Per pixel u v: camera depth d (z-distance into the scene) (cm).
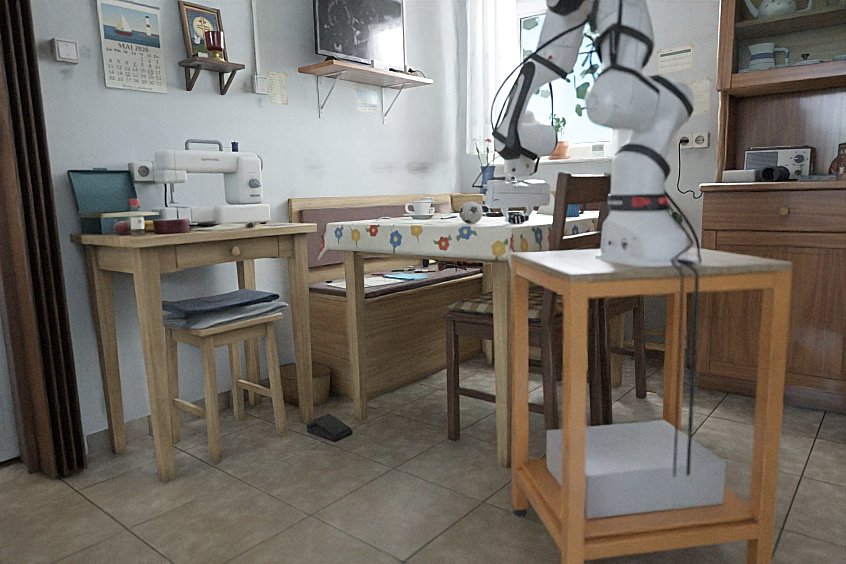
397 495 167.6
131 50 200.3
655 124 124.7
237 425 221.7
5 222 172.9
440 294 276.8
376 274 282.2
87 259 190.2
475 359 299.4
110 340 194.4
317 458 192.3
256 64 237.9
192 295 225.3
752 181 223.4
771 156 238.2
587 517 125.9
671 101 123.1
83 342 196.3
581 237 182.2
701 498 129.6
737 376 232.1
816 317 212.8
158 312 172.3
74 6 186.6
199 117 221.9
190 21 214.2
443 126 336.8
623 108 119.6
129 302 207.0
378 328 245.5
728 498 133.1
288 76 251.7
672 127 124.2
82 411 197.7
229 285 237.3
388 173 304.4
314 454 195.3
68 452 184.4
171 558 141.1
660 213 123.2
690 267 112.3
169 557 141.5
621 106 119.3
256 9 237.2
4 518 161.3
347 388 246.8
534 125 161.0
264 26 240.7
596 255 130.2
